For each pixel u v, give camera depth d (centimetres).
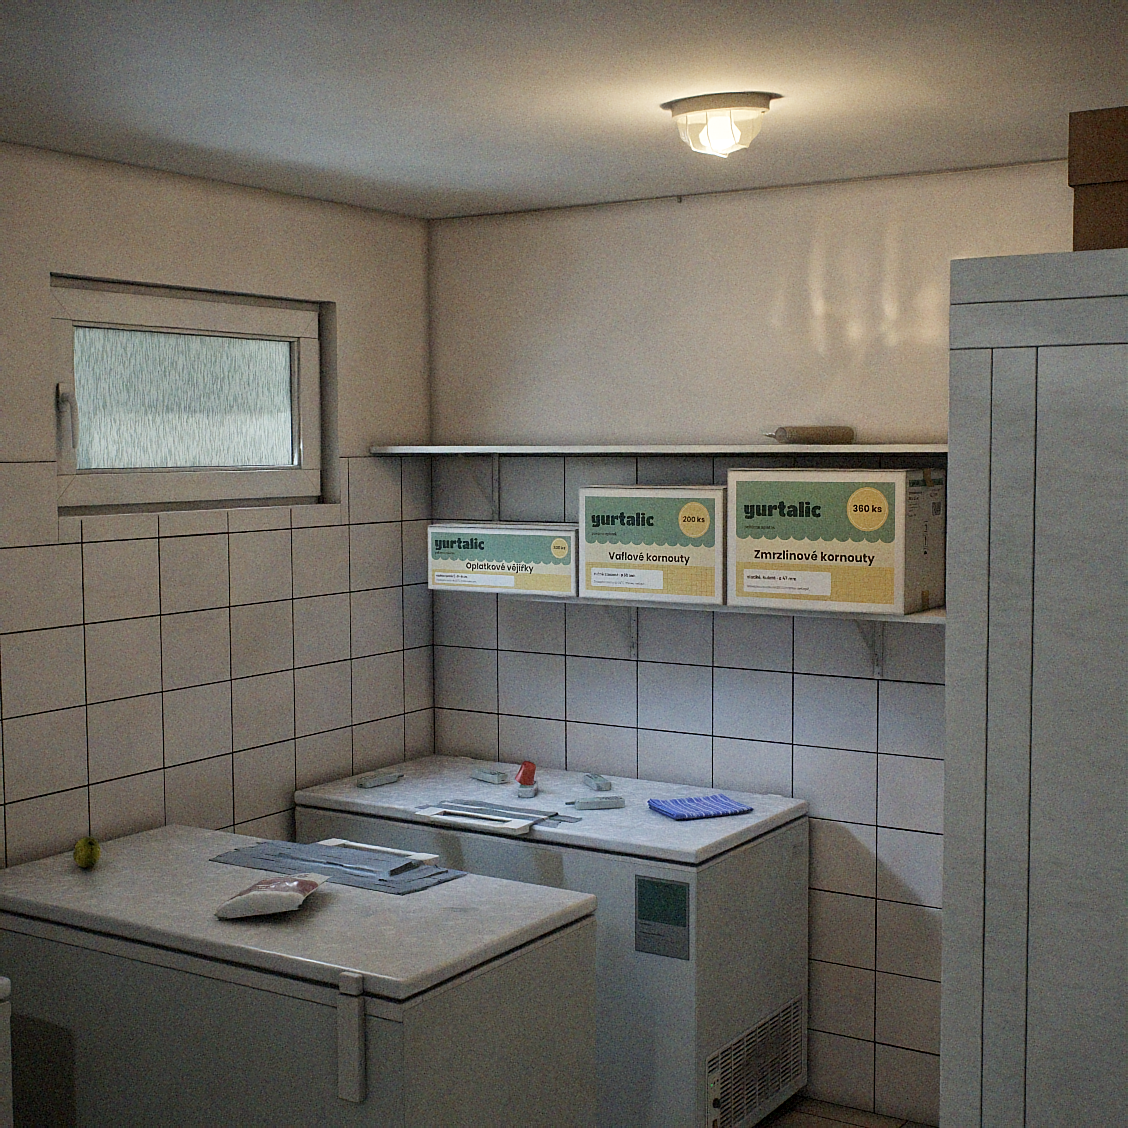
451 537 476.9
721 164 412.3
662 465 472.1
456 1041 314.1
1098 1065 143.6
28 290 385.0
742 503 425.7
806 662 451.8
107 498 413.4
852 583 410.8
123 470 418.7
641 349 474.0
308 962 311.2
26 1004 356.2
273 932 329.3
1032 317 142.5
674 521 436.9
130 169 409.8
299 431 474.0
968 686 147.7
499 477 503.1
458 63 301.5
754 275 453.3
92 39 282.4
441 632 518.9
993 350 144.6
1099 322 139.5
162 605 423.3
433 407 515.7
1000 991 148.0
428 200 471.2
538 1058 338.7
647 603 445.3
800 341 447.2
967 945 149.4
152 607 420.4
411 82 317.1
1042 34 281.9
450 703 518.8
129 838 408.5
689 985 398.4
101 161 402.0
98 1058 344.7
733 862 411.6
